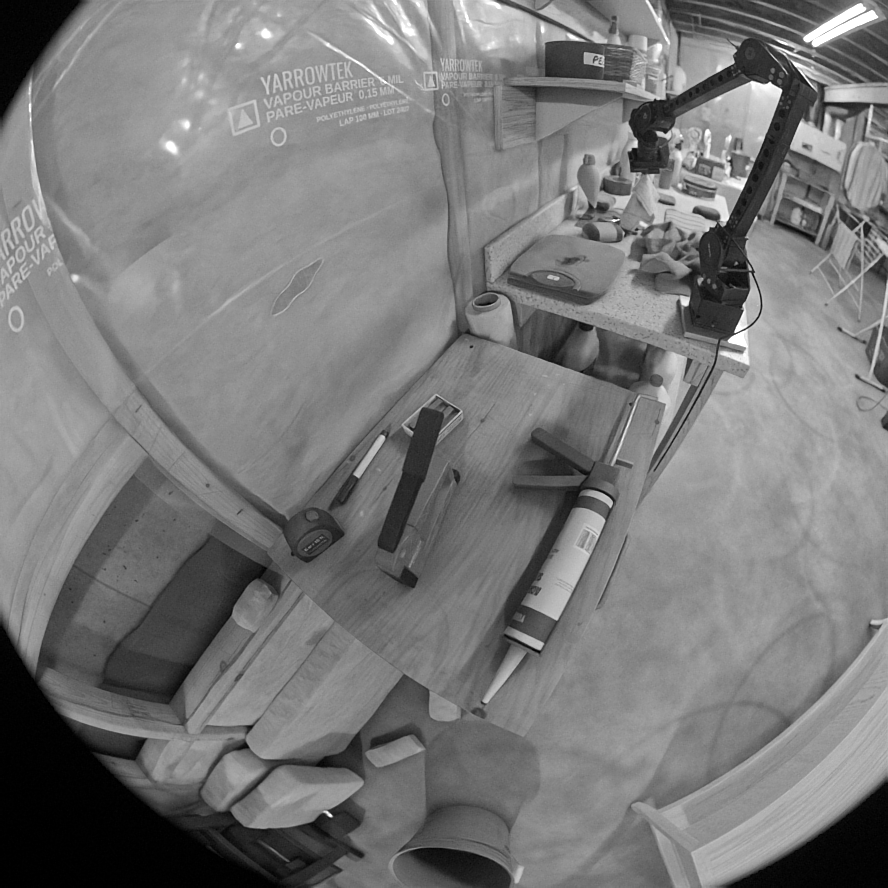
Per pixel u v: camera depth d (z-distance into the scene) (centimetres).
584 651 86.6
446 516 45.4
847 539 93.4
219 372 30.2
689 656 79.3
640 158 80.5
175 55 10.8
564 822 37.6
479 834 28.1
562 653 31.7
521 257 82.3
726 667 72.7
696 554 106.5
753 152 352.0
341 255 43.2
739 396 160.2
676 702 67.7
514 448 53.2
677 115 60.1
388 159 42.3
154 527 31.0
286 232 33.0
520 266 78.7
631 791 44.3
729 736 51.5
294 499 46.4
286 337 38.2
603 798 44.0
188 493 29.2
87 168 9.4
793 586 87.5
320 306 41.7
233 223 26.5
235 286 29.5
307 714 44.8
